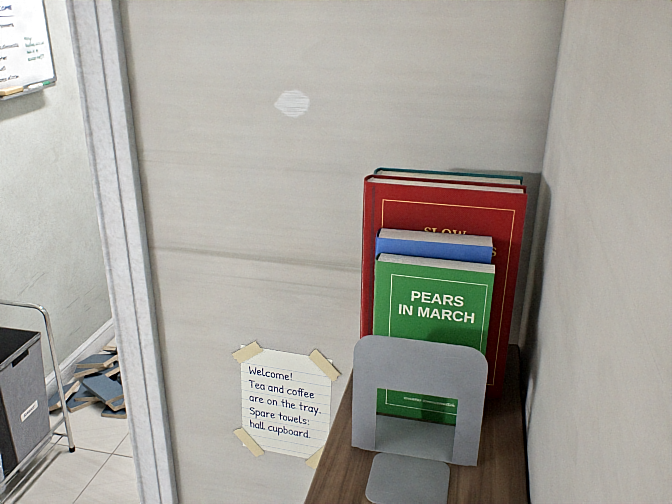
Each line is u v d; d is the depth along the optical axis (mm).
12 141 2573
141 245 923
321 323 923
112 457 2611
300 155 832
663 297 247
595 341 364
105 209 923
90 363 3037
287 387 979
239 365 985
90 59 837
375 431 660
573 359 429
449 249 627
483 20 721
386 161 809
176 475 1107
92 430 2760
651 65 299
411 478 600
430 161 796
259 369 978
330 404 974
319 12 758
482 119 763
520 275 827
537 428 579
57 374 2488
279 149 835
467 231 646
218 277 932
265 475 1060
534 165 769
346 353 933
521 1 705
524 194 619
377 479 598
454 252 627
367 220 666
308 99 800
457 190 633
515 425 672
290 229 876
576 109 528
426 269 613
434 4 726
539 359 613
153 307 974
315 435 1003
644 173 293
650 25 308
